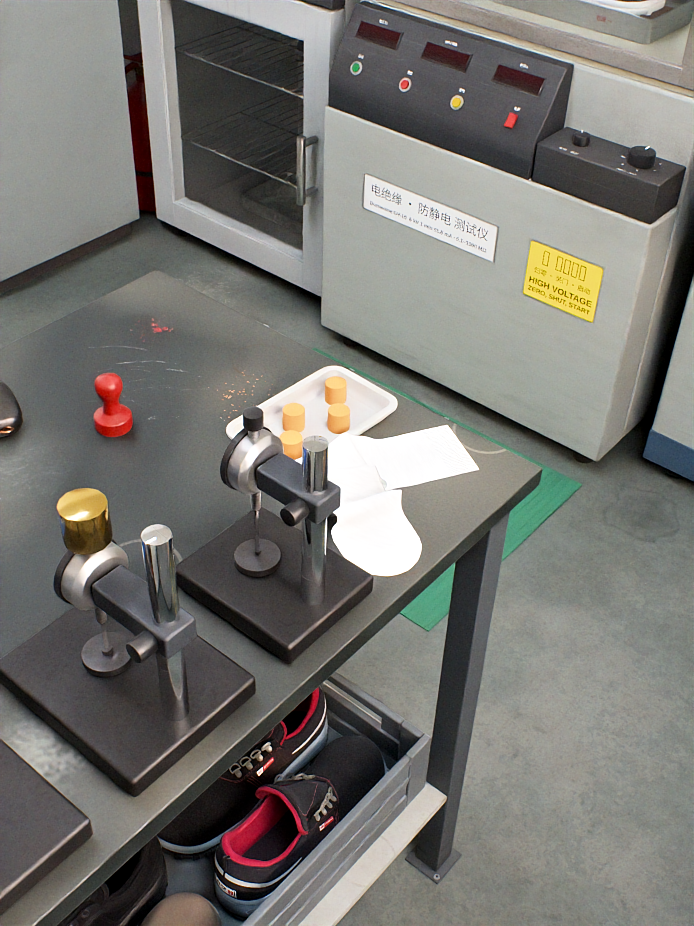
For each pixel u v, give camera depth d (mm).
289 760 1509
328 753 1506
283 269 2886
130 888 1325
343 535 1103
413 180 2329
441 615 2093
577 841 1742
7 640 991
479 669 1406
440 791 1560
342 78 2323
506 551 2230
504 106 2129
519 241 2225
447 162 2246
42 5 2578
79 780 884
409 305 2518
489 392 2487
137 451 1199
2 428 1191
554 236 2163
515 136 2116
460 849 1725
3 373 1300
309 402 1270
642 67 1992
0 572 1055
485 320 2389
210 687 924
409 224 2395
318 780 1458
